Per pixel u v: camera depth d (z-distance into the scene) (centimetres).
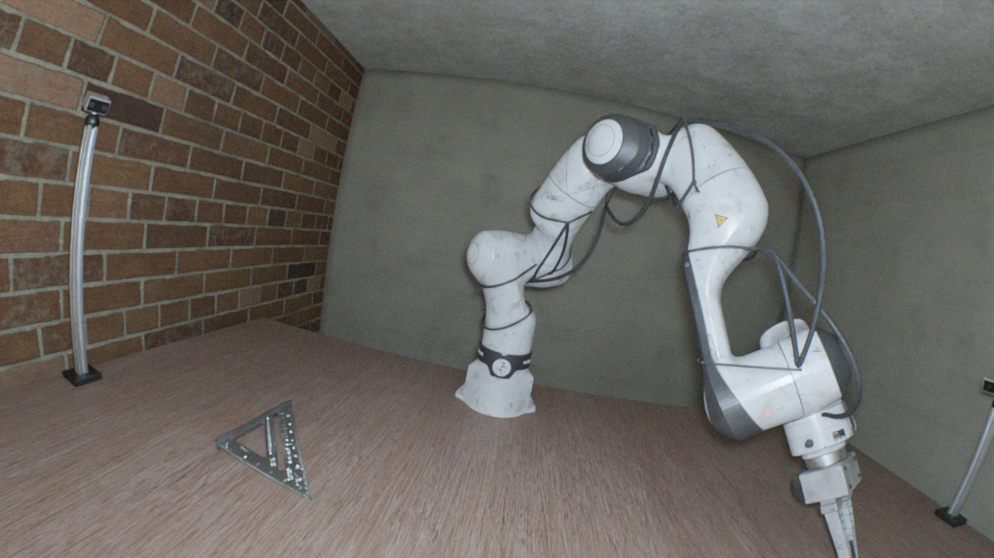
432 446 57.6
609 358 164.6
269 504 34.8
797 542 36.3
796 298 147.2
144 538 22.2
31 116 33.0
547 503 47.0
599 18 96.5
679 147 44.1
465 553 35.4
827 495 28.9
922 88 61.4
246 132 98.3
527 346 75.0
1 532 11.5
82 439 29.2
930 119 70.9
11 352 34.3
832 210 127.7
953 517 29.5
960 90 51.2
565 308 164.5
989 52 33.8
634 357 163.7
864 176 107.9
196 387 53.8
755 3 67.4
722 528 41.7
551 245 71.0
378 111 164.2
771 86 101.9
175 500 29.0
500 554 36.0
